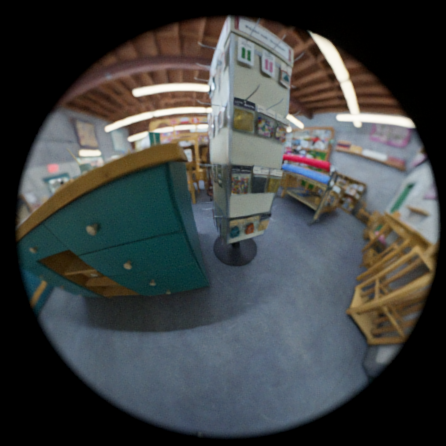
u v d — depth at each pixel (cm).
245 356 28.3
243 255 94.7
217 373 19.1
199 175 359.0
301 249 100.4
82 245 11.5
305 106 166.9
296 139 323.9
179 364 20.6
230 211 53.5
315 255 90.8
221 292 67.6
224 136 31.6
